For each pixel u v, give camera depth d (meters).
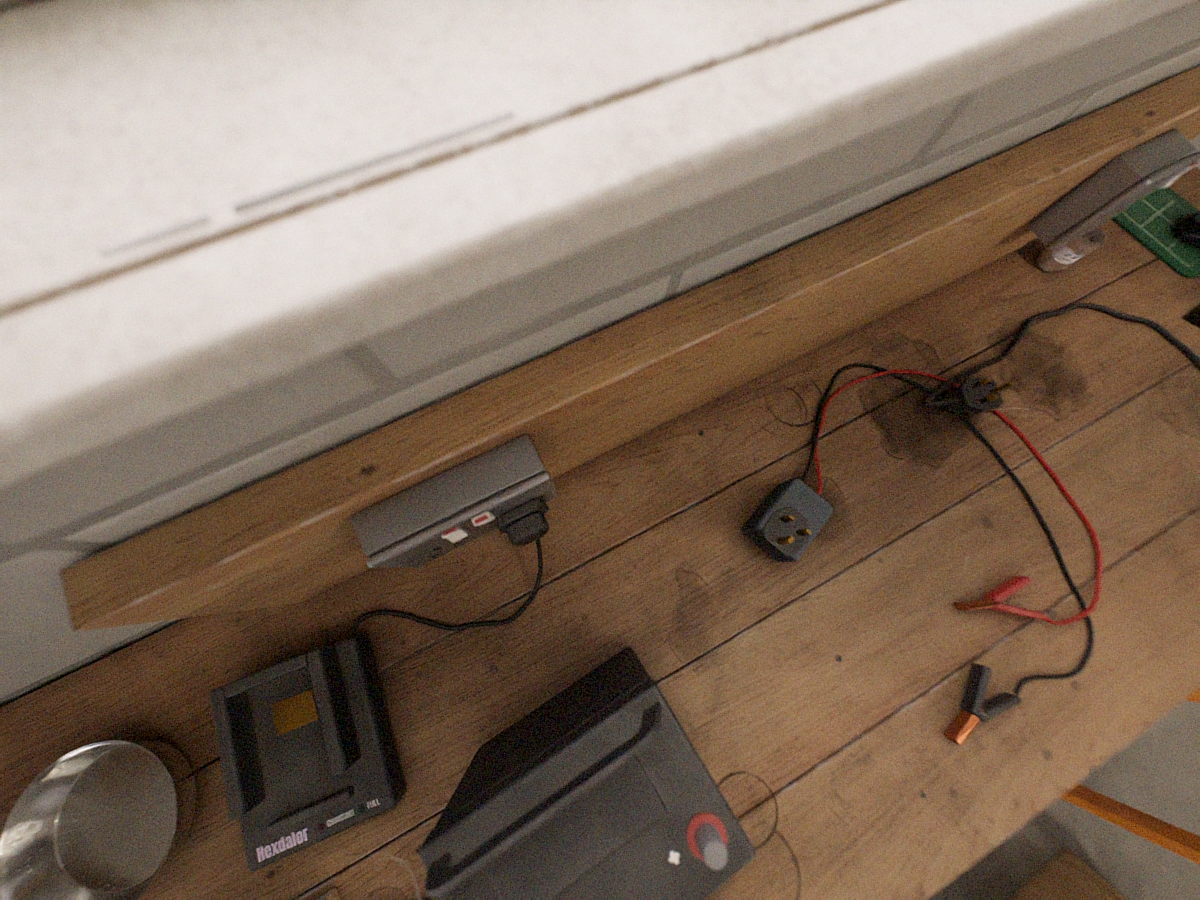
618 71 0.155
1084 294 0.568
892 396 0.518
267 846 0.354
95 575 0.245
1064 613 0.459
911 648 0.444
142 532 0.261
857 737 0.423
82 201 0.132
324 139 0.142
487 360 0.274
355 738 0.373
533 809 0.241
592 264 0.237
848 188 0.301
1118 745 0.428
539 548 0.414
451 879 0.222
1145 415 0.525
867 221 0.332
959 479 0.494
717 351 0.342
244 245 0.130
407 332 0.215
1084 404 0.525
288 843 0.355
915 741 0.421
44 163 0.135
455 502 0.282
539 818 0.230
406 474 0.267
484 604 0.439
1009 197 0.347
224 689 0.359
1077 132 0.366
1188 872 1.182
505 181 0.140
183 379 0.125
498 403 0.282
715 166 0.153
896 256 0.343
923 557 0.469
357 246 0.132
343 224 0.134
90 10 0.153
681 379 0.364
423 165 0.143
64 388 0.117
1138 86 0.384
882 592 0.458
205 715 0.404
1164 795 1.228
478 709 0.414
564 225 0.143
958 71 0.170
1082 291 0.569
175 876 0.371
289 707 0.380
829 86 0.157
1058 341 0.547
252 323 0.124
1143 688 0.443
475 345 0.253
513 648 0.429
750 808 0.402
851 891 0.388
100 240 0.129
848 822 0.401
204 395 0.134
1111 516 0.490
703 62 0.159
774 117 0.152
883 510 0.480
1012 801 0.411
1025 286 0.567
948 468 0.496
